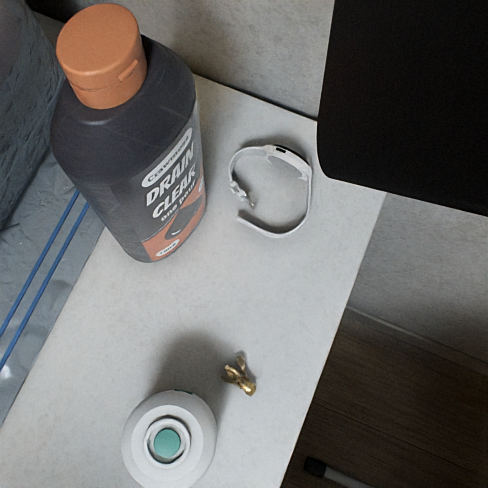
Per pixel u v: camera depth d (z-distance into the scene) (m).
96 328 0.426
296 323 0.432
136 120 0.242
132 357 0.420
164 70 0.245
